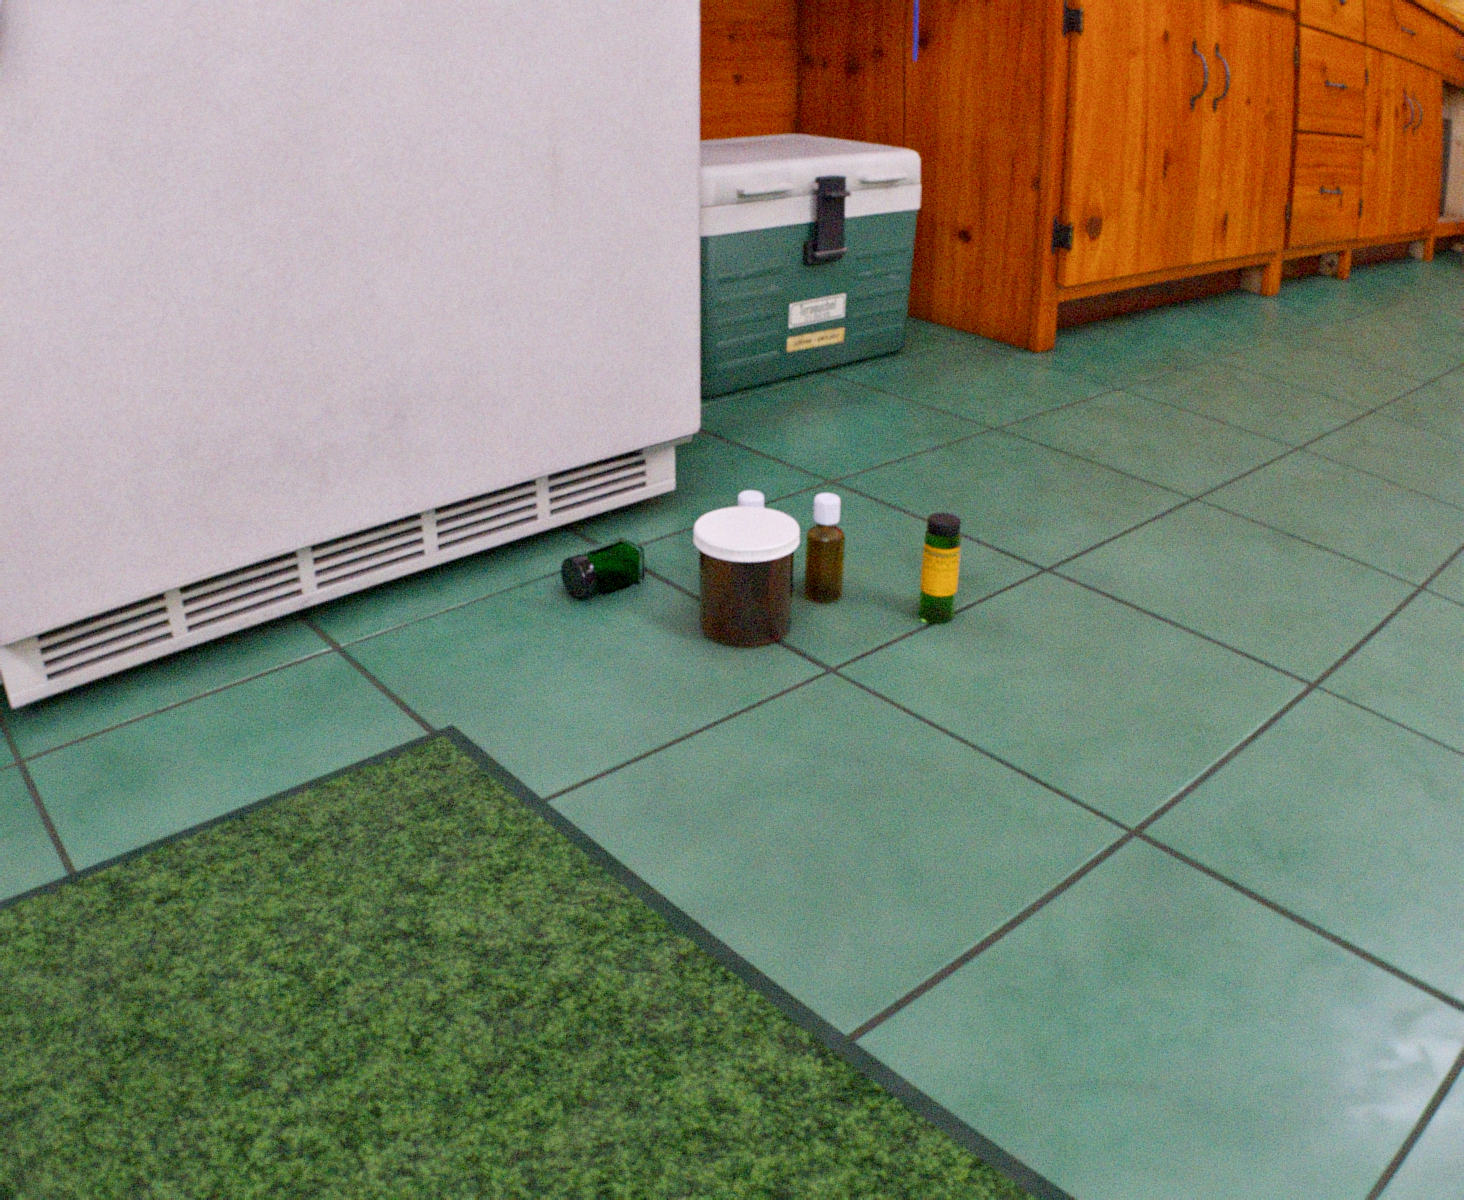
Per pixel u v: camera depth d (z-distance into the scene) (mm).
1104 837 868
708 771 947
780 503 1418
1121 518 1390
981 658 1102
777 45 2162
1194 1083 654
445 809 890
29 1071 627
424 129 1003
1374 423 1756
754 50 2134
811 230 1751
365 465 1088
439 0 961
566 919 787
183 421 957
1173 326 2224
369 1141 616
